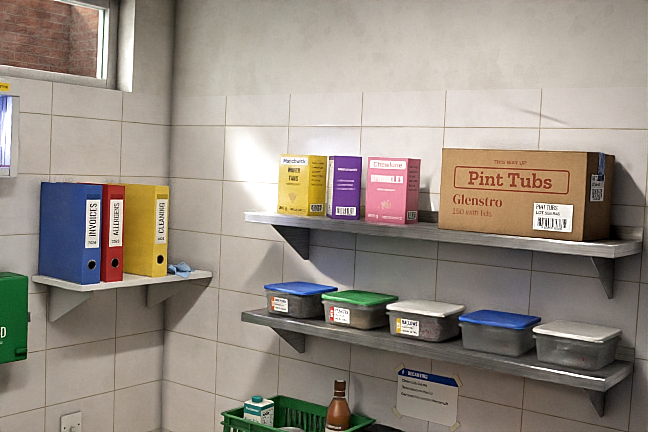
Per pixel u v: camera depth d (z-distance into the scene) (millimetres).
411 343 2202
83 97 2767
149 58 2993
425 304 2343
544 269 2225
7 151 2443
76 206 2519
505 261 2294
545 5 2208
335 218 2398
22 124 2582
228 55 2917
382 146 2533
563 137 2186
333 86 2642
